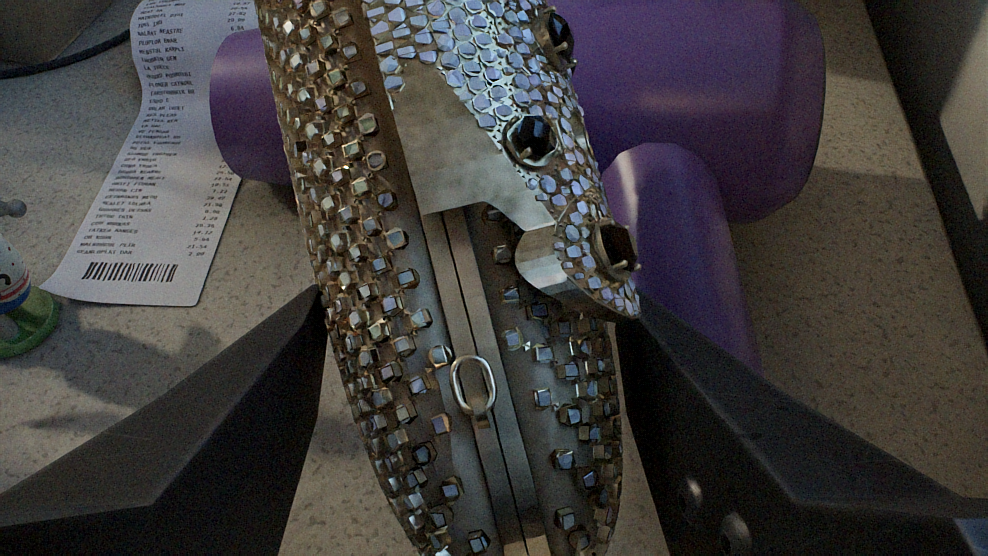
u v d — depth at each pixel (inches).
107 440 3.25
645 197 9.58
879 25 17.87
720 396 3.56
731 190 10.17
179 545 3.08
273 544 4.13
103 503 2.86
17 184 13.09
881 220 12.18
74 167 13.35
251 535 3.82
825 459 3.09
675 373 3.89
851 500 2.73
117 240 12.16
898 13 16.87
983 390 10.14
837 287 11.32
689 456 3.81
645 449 4.45
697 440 3.69
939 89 14.66
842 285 11.34
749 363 8.49
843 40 15.44
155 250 12.01
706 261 9.02
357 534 9.03
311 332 4.56
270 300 11.35
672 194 9.48
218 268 11.77
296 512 9.22
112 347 10.85
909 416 9.91
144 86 14.33
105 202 12.73
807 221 12.20
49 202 12.79
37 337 10.79
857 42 15.38
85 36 16.02
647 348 4.27
